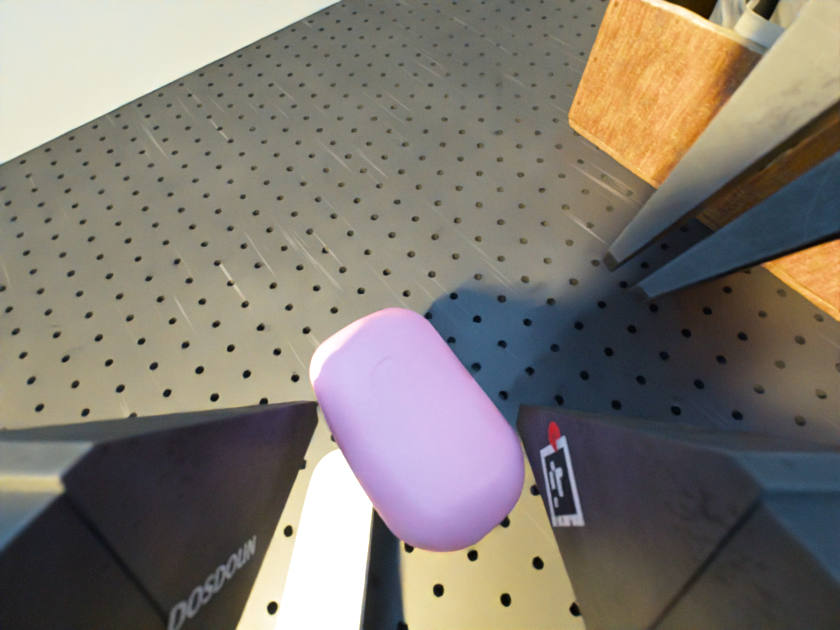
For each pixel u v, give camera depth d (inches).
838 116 3.10
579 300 9.39
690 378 8.36
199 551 2.41
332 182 11.76
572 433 3.36
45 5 11.27
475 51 14.40
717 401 8.11
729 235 2.91
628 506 2.45
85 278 10.68
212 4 13.86
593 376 8.52
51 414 8.93
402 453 4.38
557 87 13.14
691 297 9.24
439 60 14.29
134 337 9.72
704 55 8.02
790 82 2.41
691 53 8.20
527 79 13.44
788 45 2.37
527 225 10.54
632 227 3.46
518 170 11.49
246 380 9.00
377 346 5.01
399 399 4.71
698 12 10.68
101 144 13.31
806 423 7.80
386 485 4.25
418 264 10.18
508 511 4.40
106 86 13.53
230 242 10.94
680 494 1.97
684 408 8.08
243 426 2.99
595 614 2.86
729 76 7.85
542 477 4.13
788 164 7.84
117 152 13.06
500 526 7.32
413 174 11.70
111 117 13.98
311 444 8.24
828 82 2.29
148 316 9.98
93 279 10.65
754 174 3.42
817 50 2.29
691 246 9.89
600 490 2.82
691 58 8.25
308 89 13.99
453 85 13.55
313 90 13.94
